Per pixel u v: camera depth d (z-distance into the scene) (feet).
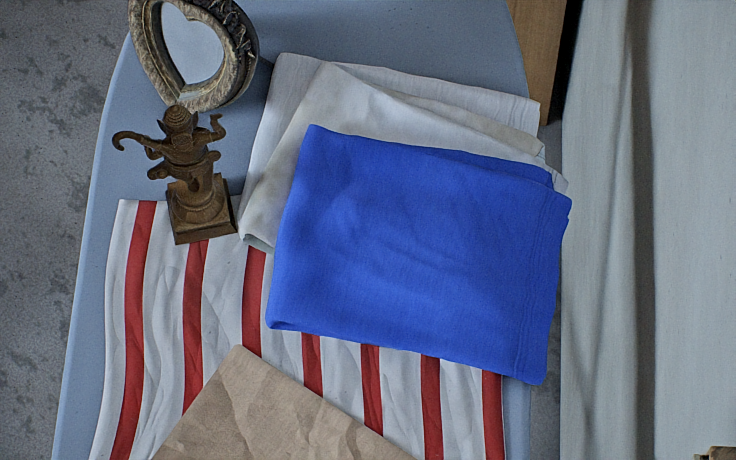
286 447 3.642
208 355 3.747
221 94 3.823
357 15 4.138
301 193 3.778
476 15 4.127
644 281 4.070
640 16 4.376
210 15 3.681
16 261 6.966
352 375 3.716
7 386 6.720
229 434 3.659
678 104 3.595
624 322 4.470
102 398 3.712
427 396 3.688
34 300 6.885
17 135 7.235
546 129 7.166
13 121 7.266
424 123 3.892
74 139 7.216
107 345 3.763
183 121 3.493
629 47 4.616
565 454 6.256
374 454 3.627
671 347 3.552
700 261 3.204
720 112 3.038
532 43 6.523
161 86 3.949
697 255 3.245
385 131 3.901
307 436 3.652
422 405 3.679
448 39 4.099
